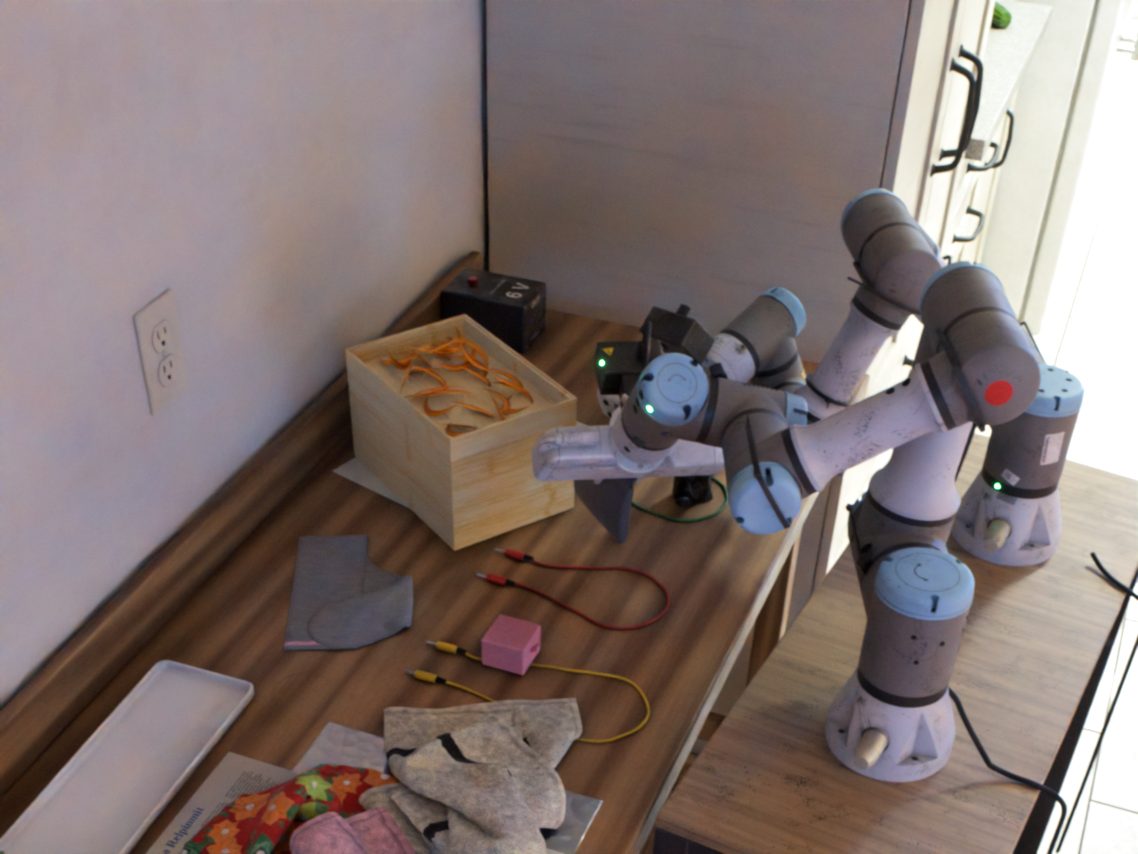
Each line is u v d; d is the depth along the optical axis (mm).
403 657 1577
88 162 1301
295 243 1684
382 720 1505
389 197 1866
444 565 1695
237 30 1449
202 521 1632
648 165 2005
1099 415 3647
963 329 1194
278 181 1610
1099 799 2672
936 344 1234
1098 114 3453
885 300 1486
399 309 1991
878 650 1355
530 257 2173
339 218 1762
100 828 1388
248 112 1513
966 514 1698
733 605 1648
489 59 1984
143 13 1306
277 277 1670
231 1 1424
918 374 1199
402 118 1834
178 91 1391
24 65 1185
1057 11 3175
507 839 1301
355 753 1470
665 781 1450
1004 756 1454
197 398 1590
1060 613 1620
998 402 1182
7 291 1254
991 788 1421
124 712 1503
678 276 2103
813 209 1959
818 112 1867
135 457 1514
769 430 1284
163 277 1464
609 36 1901
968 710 1502
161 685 1535
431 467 1675
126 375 1456
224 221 1535
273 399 1745
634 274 2128
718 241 2043
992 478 1645
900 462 1354
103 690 1535
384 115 1788
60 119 1248
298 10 1540
